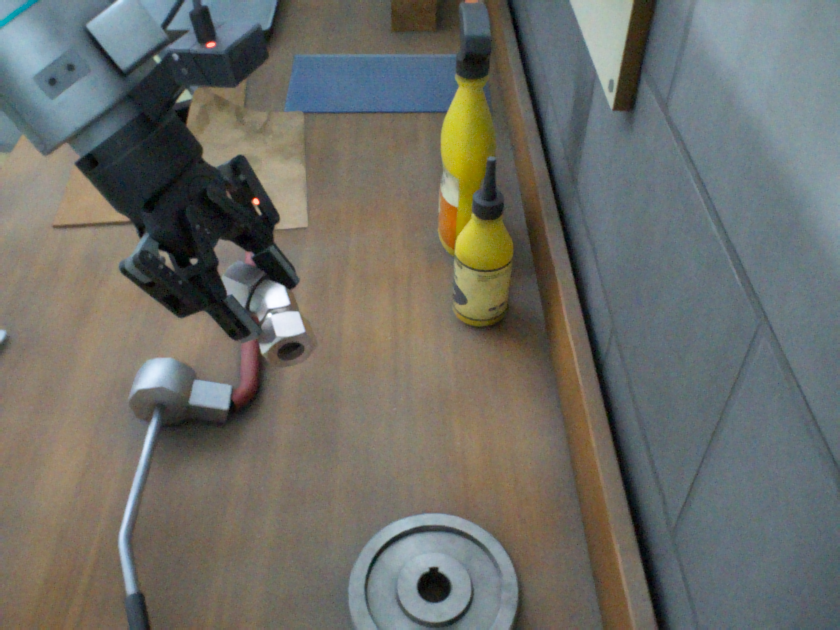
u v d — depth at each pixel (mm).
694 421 495
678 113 519
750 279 414
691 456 501
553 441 744
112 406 769
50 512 685
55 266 916
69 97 496
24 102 498
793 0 367
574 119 831
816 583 350
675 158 526
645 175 591
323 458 728
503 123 1148
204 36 462
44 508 688
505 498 699
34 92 493
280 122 1143
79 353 819
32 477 711
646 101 587
